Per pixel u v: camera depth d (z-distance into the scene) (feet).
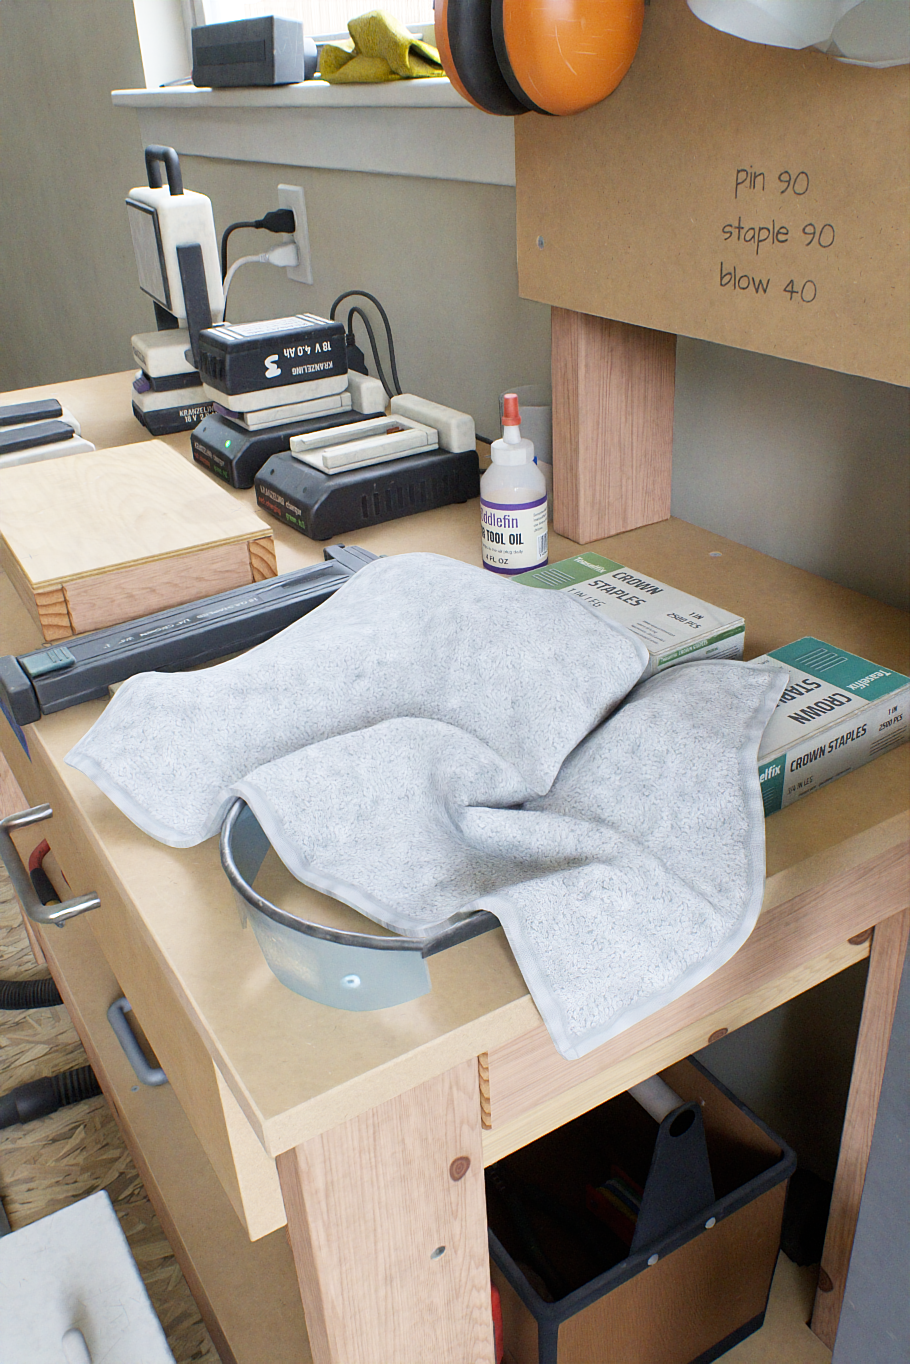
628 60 2.021
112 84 6.135
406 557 2.410
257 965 1.610
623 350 2.725
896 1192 1.425
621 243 2.338
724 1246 2.681
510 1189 3.354
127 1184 4.422
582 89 1.999
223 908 1.723
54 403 3.744
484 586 2.182
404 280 4.065
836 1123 3.318
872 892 2.077
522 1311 2.497
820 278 1.936
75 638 2.390
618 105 2.231
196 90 4.809
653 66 2.122
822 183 1.877
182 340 3.916
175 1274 4.078
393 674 2.136
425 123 3.587
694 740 1.811
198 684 2.038
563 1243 3.236
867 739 1.940
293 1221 1.736
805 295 1.973
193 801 1.937
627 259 2.337
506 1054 1.711
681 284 2.224
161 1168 3.550
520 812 1.709
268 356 3.352
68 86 6.822
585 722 1.975
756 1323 2.962
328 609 2.367
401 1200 1.717
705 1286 2.699
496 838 1.703
